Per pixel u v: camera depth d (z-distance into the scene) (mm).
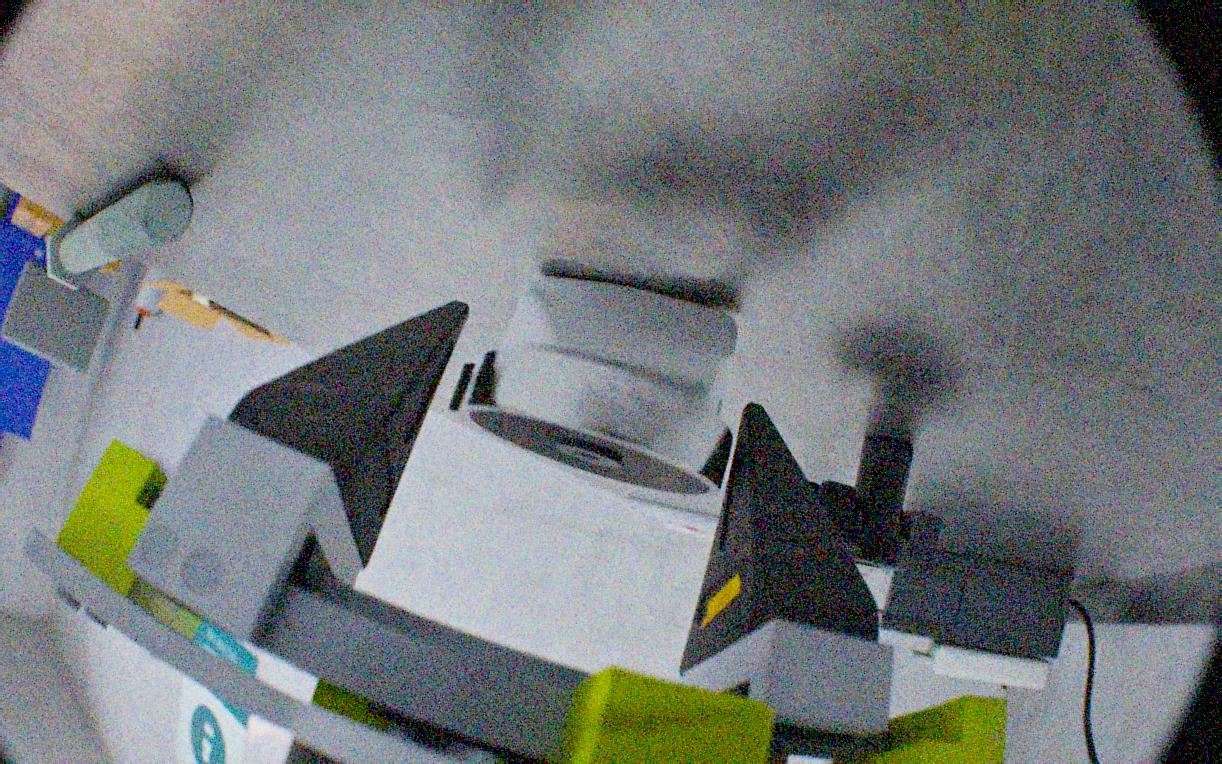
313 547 83
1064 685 465
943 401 143
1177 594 241
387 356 115
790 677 77
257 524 73
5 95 95
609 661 951
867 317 116
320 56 79
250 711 62
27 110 104
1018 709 605
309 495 77
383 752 54
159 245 140
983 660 401
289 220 153
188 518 71
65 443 2603
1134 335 77
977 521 284
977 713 71
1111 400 102
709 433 116
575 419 108
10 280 1898
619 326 133
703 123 77
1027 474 177
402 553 1223
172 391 2053
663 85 72
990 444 162
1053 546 293
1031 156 56
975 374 121
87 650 2010
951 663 415
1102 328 81
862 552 178
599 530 1036
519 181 107
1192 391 80
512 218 122
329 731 58
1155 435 107
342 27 72
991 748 68
